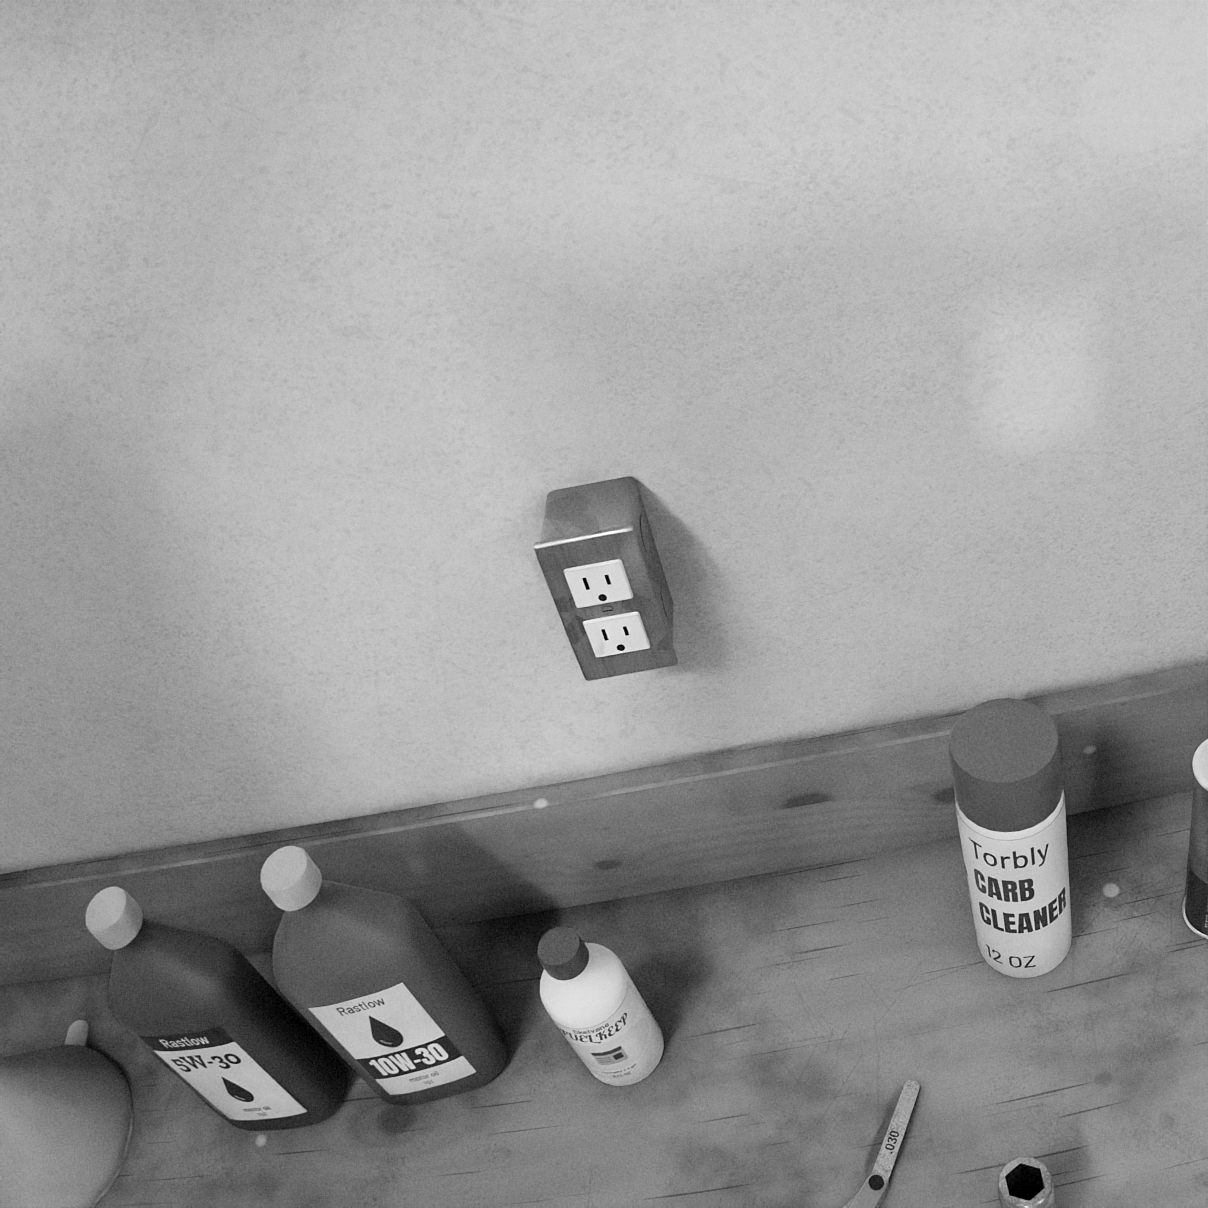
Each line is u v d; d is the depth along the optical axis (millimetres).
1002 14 561
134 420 541
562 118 529
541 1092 753
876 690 840
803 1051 793
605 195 561
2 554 554
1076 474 765
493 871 812
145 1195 647
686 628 757
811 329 647
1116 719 883
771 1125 753
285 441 584
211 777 714
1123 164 634
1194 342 723
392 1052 685
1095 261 669
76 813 693
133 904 573
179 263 500
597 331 608
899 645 818
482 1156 714
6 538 549
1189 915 872
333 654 684
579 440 647
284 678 683
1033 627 842
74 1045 703
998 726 724
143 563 596
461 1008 707
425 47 483
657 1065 776
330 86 477
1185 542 828
